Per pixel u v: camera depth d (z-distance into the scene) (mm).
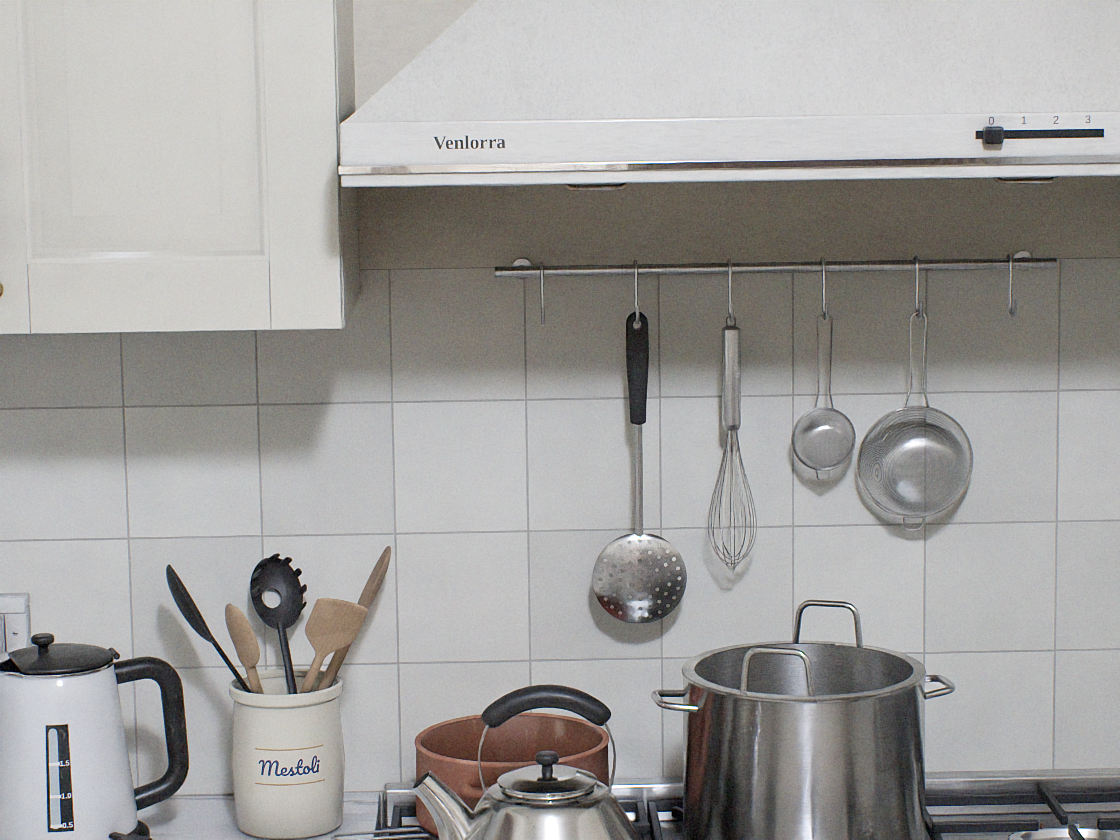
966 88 2496
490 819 2568
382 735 3045
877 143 2479
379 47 2930
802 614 3037
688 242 2971
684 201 2964
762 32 2528
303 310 2638
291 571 3007
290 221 2625
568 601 3028
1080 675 3057
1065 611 3045
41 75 2604
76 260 2626
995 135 2465
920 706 2693
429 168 2468
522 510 3011
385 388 2986
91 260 2627
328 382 2984
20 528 2999
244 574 3013
